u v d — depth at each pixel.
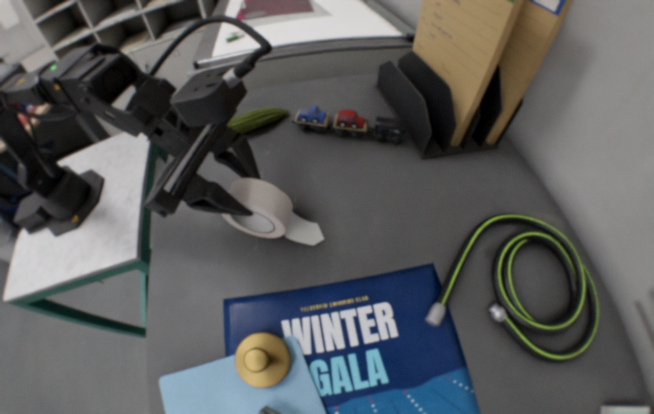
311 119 0.456
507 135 0.510
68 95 0.163
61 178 0.447
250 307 0.310
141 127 0.184
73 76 0.148
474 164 0.443
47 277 0.396
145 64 1.097
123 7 0.967
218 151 0.284
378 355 0.279
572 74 0.312
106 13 0.915
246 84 0.648
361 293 0.321
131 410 0.819
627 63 0.216
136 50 1.015
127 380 0.891
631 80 0.219
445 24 0.368
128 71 0.185
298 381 0.260
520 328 0.286
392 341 0.288
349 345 0.286
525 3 0.276
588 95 0.296
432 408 0.243
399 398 0.251
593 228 0.338
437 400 0.247
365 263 0.343
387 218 0.381
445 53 0.396
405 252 0.351
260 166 0.437
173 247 0.353
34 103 0.174
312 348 0.284
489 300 0.310
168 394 0.241
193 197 0.238
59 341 0.936
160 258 0.343
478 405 0.240
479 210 0.388
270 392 0.252
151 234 1.315
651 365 0.217
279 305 0.312
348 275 0.334
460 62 0.367
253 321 0.300
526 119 0.444
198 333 0.289
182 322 0.295
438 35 0.397
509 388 0.247
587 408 0.214
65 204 0.445
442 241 0.360
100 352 0.943
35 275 0.395
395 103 0.499
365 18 0.770
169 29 1.076
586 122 0.315
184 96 0.161
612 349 0.251
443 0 0.348
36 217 0.439
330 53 0.629
